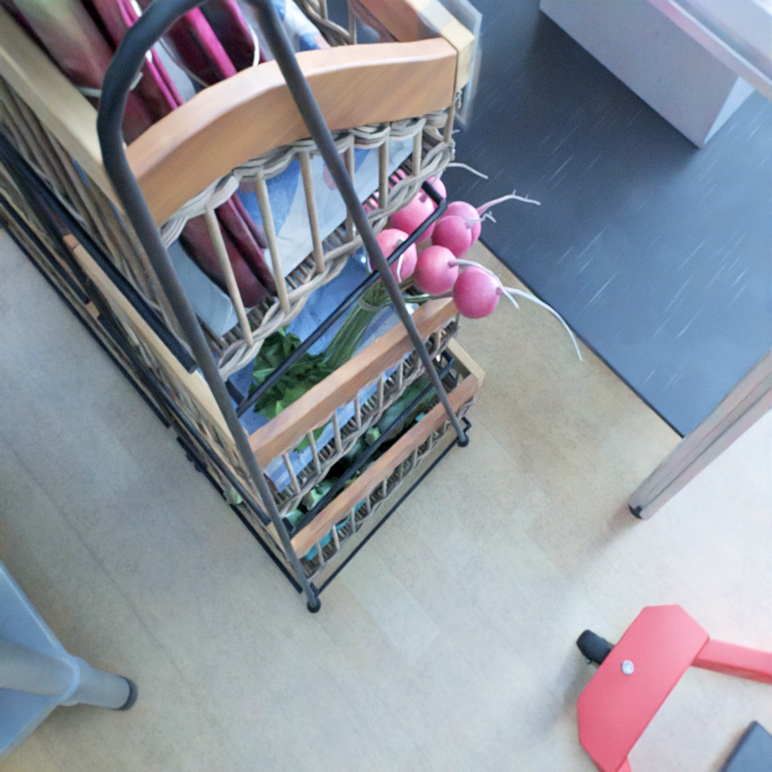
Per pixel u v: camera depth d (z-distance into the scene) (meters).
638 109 1.388
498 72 1.410
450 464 1.453
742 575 1.400
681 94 1.325
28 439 1.465
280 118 0.453
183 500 1.434
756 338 1.271
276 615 1.378
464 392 1.279
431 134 0.662
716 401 1.242
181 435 1.302
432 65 0.545
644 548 1.412
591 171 1.355
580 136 1.374
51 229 0.802
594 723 1.244
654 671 1.265
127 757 1.317
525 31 1.433
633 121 1.382
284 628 1.372
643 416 1.480
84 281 0.887
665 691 1.257
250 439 0.755
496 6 1.448
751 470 1.452
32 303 1.540
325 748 1.320
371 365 0.843
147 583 1.394
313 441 0.876
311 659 1.358
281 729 1.328
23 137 0.638
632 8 1.295
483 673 1.353
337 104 0.488
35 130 0.537
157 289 0.554
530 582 1.395
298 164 0.661
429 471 1.395
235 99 0.419
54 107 0.408
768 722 1.336
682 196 1.341
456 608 1.382
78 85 0.419
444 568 1.401
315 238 0.586
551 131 1.377
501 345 1.518
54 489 1.440
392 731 1.328
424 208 0.838
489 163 1.359
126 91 0.335
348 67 0.473
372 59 0.491
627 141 1.371
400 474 1.325
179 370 0.768
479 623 1.375
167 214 0.432
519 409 1.483
